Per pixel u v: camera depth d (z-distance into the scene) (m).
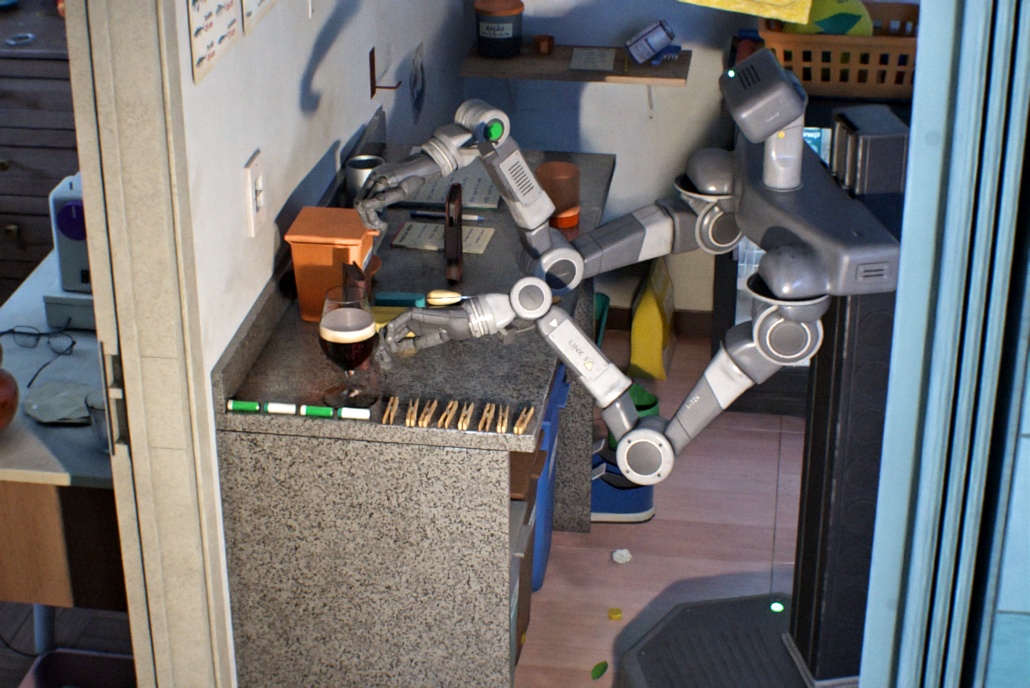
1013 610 1.426
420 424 2.944
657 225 3.223
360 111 3.873
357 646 3.142
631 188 5.114
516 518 3.599
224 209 2.982
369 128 3.922
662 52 4.827
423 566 3.052
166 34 2.621
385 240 3.586
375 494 3.008
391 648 3.132
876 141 2.984
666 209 3.248
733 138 4.462
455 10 4.861
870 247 2.839
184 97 2.748
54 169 4.876
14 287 5.047
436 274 3.447
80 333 3.589
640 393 4.647
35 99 4.799
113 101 2.627
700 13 4.877
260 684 3.208
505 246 3.556
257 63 3.110
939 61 1.309
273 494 3.038
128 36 2.592
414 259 3.507
